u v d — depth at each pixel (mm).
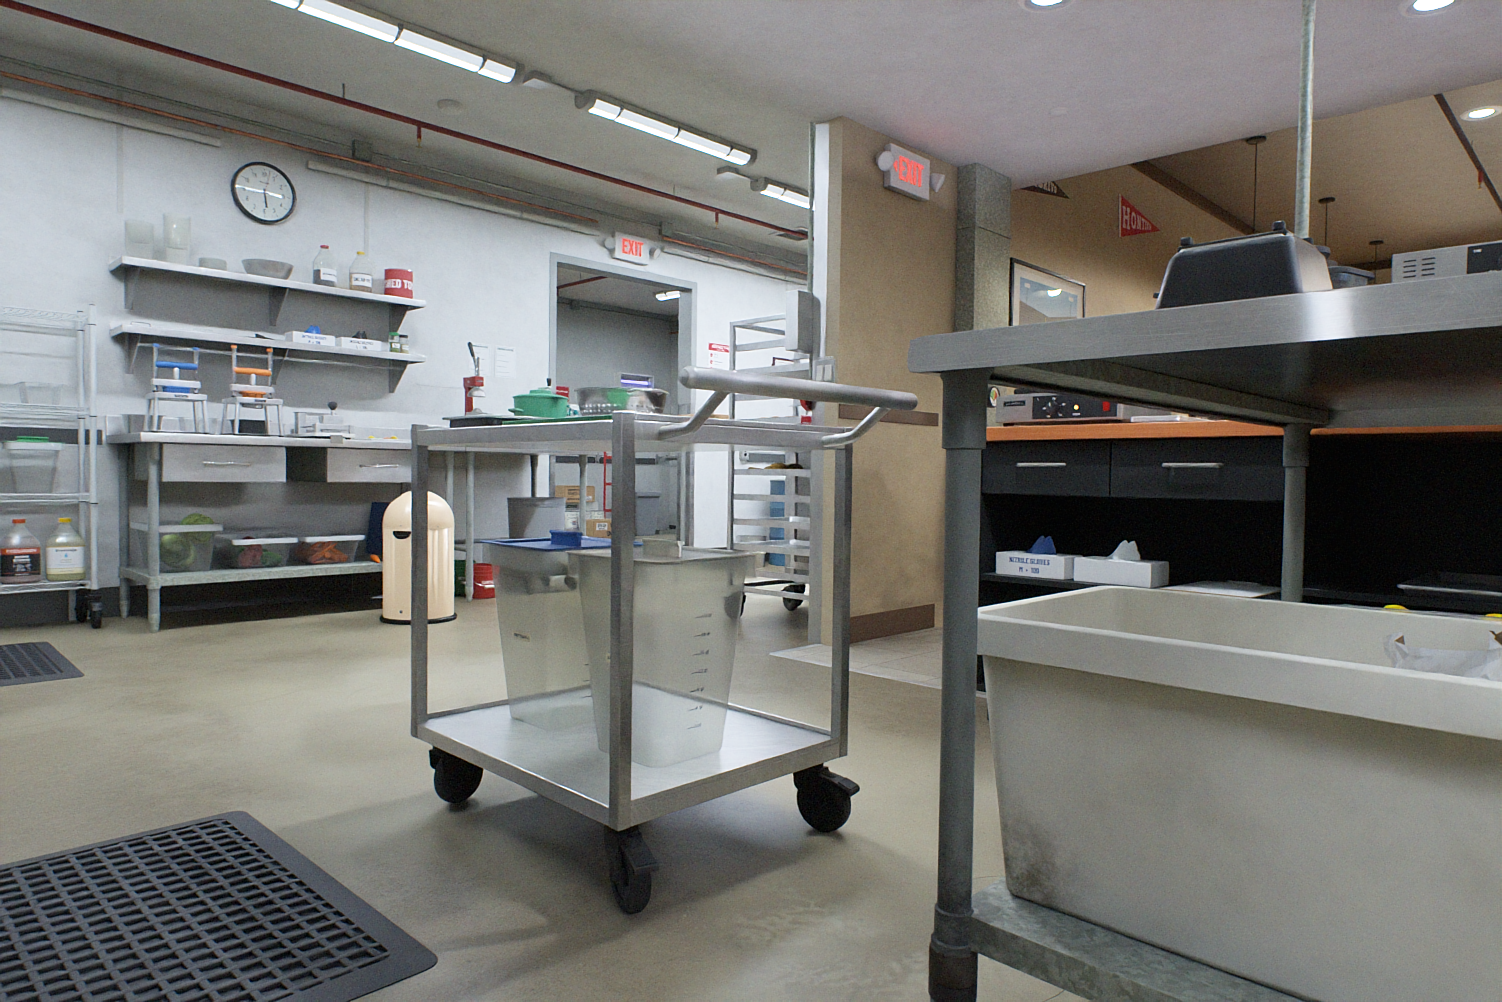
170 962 1381
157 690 3096
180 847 1806
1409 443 2524
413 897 1623
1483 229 7799
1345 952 886
